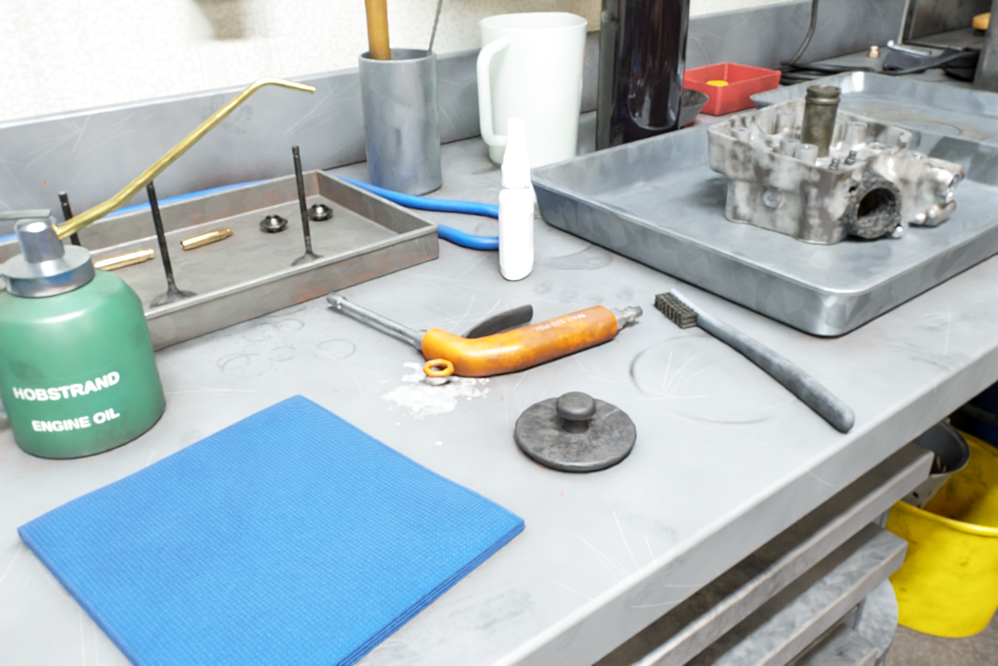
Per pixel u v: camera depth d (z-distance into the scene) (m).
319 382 0.529
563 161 0.780
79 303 0.440
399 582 0.367
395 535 0.394
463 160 0.939
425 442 0.471
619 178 0.822
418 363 0.548
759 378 0.526
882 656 0.997
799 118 0.822
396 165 0.814
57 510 0.412
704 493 0.429
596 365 0.542
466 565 0.378
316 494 0.424
